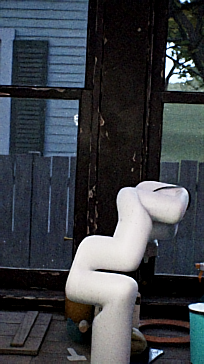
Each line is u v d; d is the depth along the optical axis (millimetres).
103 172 3051
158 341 2724
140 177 3050
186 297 3128
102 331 2291
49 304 3064
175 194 2537
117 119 3024
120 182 3054
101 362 2303
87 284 2298
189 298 3120
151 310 3051
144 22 2974
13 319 2913
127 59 2994
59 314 3061
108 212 3070
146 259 2999
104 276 2302
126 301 2274
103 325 2288
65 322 2966
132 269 2331
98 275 2309
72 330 2743
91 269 2368
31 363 2532
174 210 2425
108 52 2993
